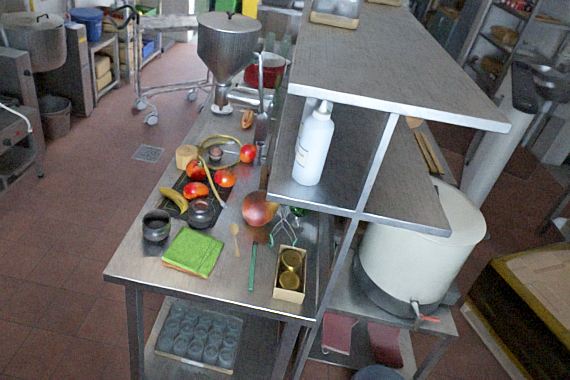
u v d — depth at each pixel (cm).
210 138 172.5
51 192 244.1
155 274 109.0
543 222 271.7
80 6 370.1
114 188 255.4
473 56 462.3
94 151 287.0
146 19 309.2
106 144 296.8
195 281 108.9
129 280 106.8
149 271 109.6
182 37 522.3
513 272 182.0
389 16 138.0
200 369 147.9
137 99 347.7
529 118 234.5
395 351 167.8
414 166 105.0
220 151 159.0
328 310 143.1
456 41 516.6
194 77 428.7
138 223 124.6
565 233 254.2
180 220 128.3
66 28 284.0
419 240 124.9
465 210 134.9
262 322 168.1
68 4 350.6
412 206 89.6
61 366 158.7
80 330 172.4
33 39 244.1
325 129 82.9
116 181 261.6
